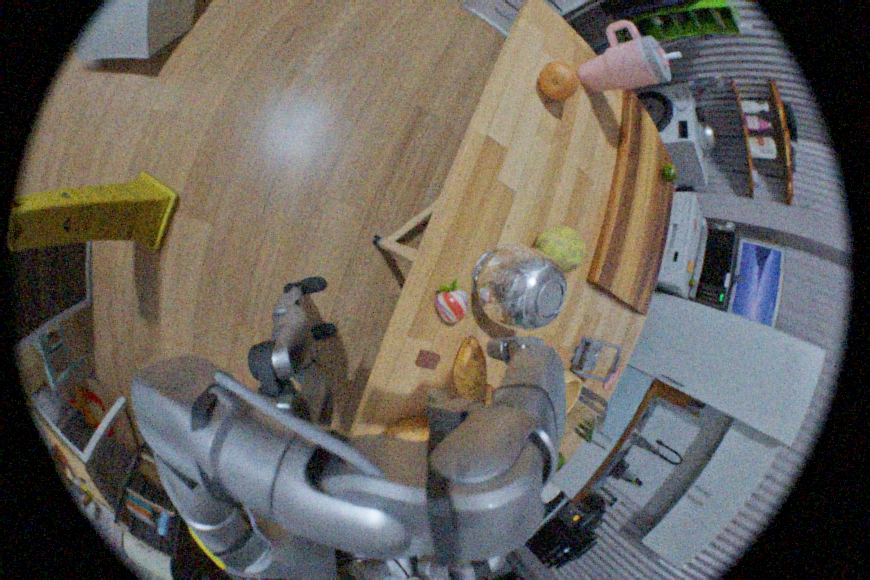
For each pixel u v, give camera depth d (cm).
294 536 16.7
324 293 115.5
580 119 38.9
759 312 64.9
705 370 79.3
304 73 89.2
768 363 41.5
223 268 94.6
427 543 6.4
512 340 23.3
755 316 67.4
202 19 52.8
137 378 7.4
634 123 42.5
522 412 11.1
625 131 42.8
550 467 10.1
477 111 32.2
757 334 53.8
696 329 92.6
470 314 37.1
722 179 109.5
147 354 79.6
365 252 119.2
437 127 119.1
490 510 6.0
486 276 30.4
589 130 40.3
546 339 45.4
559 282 27.1
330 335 118.1
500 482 6.8
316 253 110.7
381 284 125.2
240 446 7.2
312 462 9.9
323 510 6.2
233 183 89.4
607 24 97.8
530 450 8.4
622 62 26.5
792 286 44.0
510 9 96.0
